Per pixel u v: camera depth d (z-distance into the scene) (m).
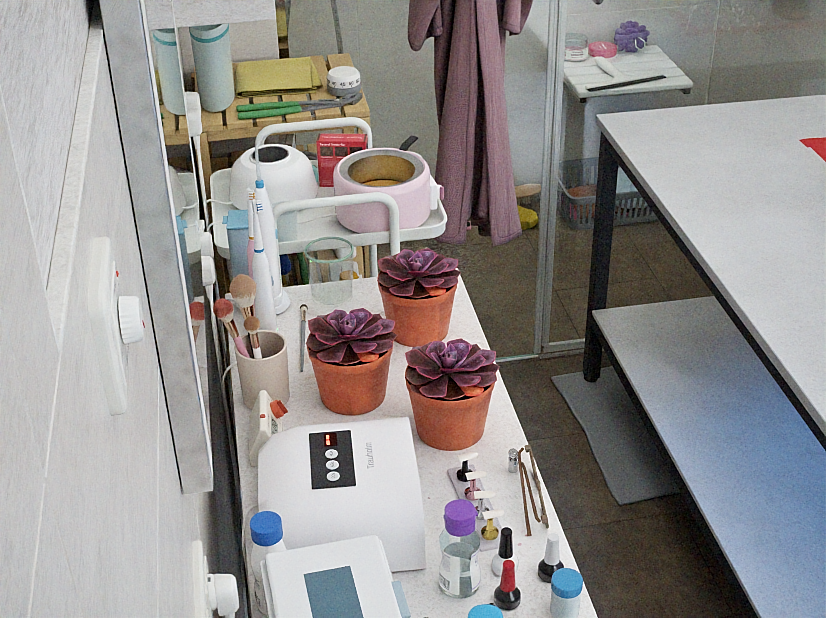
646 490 2.553
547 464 2.648
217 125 2.130
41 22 0.625
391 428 1.436
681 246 2.145
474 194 2.558
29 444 0.421
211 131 2.137
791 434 2.366
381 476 1.362
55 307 0.536
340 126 2.114
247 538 1.411
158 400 0.970
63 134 0.663
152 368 0.948
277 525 1.254
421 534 1.334
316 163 2.143
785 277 1.962
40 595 0.408
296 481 1.358
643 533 2.458
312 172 2.037
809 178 2.262
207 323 2.175
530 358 2.989
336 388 1.573
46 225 0.572
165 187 0.922
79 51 0.778
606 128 2.468
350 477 1.357
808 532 2.132
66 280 0.556
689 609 2.280
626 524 2.482
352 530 1.325
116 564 0.607
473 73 2.355
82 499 0.524
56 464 0.470
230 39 2.363
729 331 2.676
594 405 2.811
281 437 1.434
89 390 0.586
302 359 1.709
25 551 0.393
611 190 2.587
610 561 2.393
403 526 1.330
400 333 1.728
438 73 2.446
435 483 1.488
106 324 0.621
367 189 1.891
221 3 1.640
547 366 2.959
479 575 1.323
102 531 0.573
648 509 2.518
